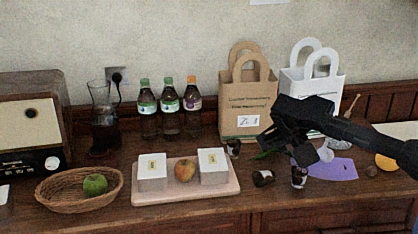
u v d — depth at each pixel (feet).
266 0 4.564
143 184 3.729
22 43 4.380
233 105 4.363
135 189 3.814
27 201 3.787
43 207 3.709
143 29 4.499
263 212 3.822
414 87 5.357
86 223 3.515
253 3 4.555
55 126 3.796
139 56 4.642
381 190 3.894
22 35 4.341
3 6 4.184
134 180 3.935
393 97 5.438
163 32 4.550
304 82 4.298
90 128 4.751
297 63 5.019
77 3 4.266
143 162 3.919
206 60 4.799
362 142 2.454
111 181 3.929
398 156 2.346
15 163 3.886
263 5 4.590
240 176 4.066
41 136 3.816
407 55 5.221
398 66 5.279
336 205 3.923
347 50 5.046
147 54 4.645
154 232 3.751
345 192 3.859
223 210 3.654
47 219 3.573
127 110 4.844
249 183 3.967
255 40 4.778
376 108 5.477
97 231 3.514
